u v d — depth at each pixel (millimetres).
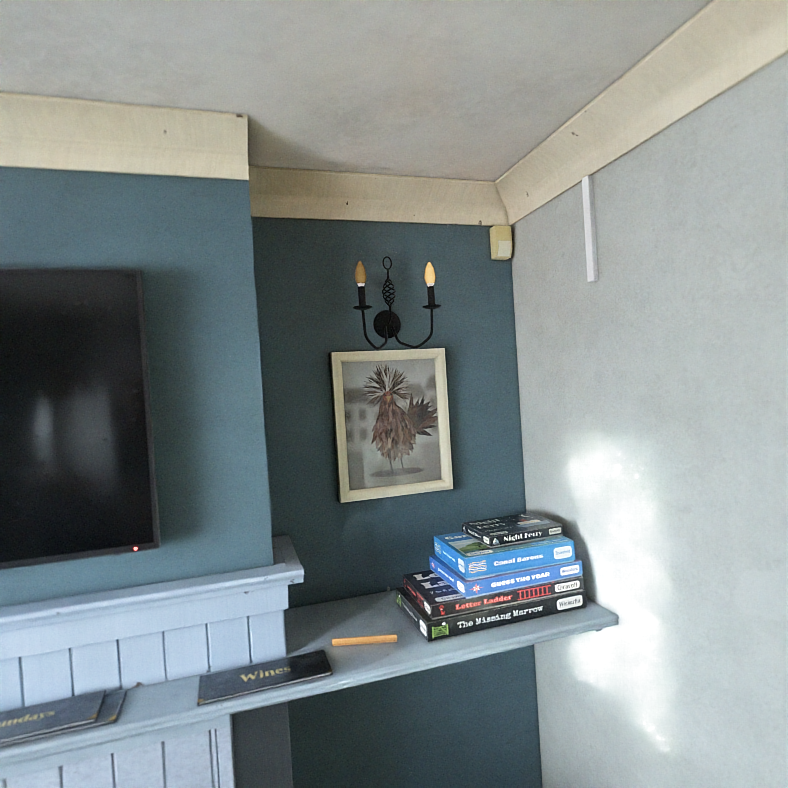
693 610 1212
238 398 1332
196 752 1167
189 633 1273
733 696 1126
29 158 1190
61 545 1148
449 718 1798
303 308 1661
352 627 1482
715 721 1174
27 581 1194
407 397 1747
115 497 1180
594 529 1533
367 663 1280
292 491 1647
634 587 1391
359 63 1070
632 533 1386
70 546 1153
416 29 979
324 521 1676
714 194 1095
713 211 1099
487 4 926
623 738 1469
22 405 1128
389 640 1382
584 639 1611
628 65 1134
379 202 1708
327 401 1682
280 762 1345
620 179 1348
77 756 1092
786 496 990
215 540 1314
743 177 1032
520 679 1880
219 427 1318
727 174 1064
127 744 1119
